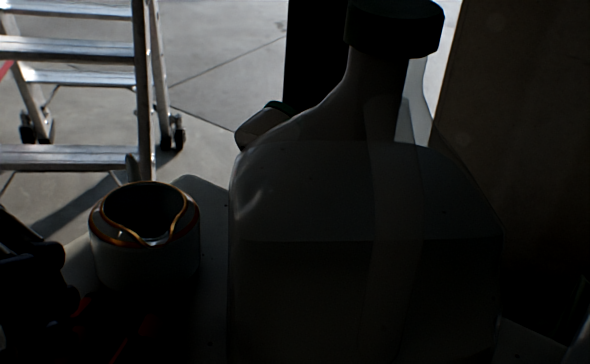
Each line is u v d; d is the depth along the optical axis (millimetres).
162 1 3422
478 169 1556
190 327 443
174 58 2754
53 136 2046
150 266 437
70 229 1674
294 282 310
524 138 1453
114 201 483
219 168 1996
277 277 309
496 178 1539
